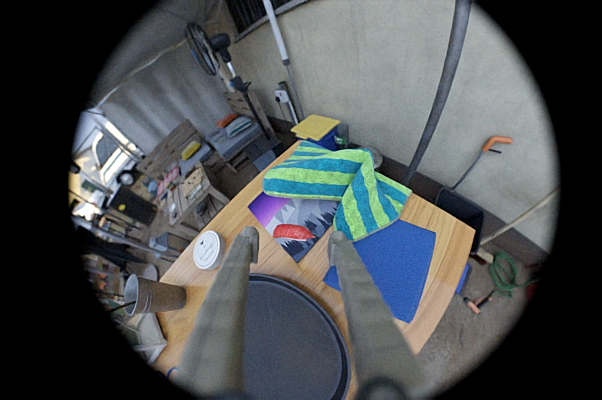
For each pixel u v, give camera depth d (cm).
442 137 64.1
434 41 34.2
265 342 15.8
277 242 26.7
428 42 36.2
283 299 20.0
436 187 89.1
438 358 41.0
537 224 33.6
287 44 82.2
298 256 23.9
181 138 177.0
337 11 46.6
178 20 81.8
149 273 108.5
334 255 17.1
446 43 31.5
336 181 26.9
